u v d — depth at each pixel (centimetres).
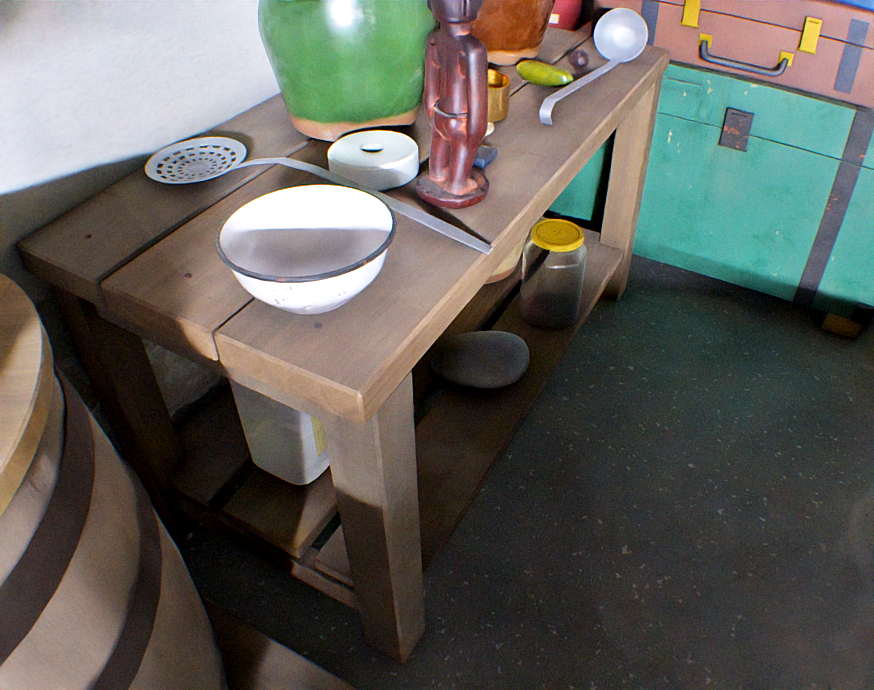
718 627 88.4
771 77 116.7
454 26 61.1
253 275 50.8
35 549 32.0
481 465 94.5
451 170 69.5
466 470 93.8
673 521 102.4
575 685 82.6
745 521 102.1
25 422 31.6
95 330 72.4
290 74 77.0
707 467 110.6
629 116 120.1
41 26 60.8
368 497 62.4
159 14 73.9
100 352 74.2
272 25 73.6
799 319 141.4
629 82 102.1
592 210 148.8
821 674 81.8
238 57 88.2
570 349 133.0
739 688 81.2
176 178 75.0
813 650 84.7
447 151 70.9
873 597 90.4
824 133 115.7
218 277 61.3
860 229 122.1
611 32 111.3
